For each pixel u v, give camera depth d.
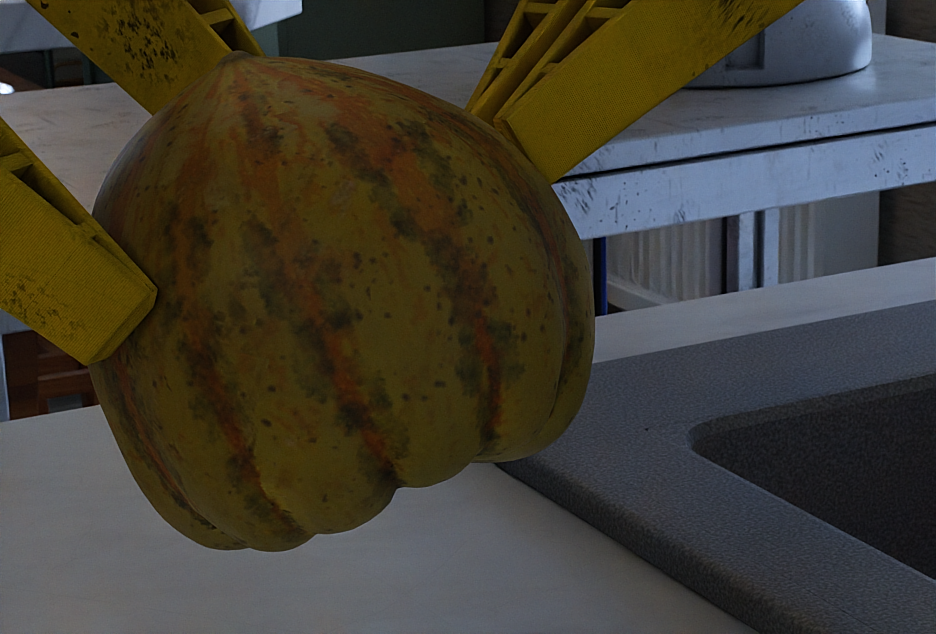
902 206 2.954
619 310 3.690
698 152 1.145
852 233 2.934
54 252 0.333
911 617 0.445
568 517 0.529
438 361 0.335
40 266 0.334
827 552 0.480
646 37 0.397
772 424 0.583
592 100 0.397
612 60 0.395
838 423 0.594
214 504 0.346
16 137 0.337
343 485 0.339
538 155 0.395
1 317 0.975
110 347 0.341
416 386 0.335
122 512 0.542
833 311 0.706
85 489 0.560
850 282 0.742
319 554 0.510
